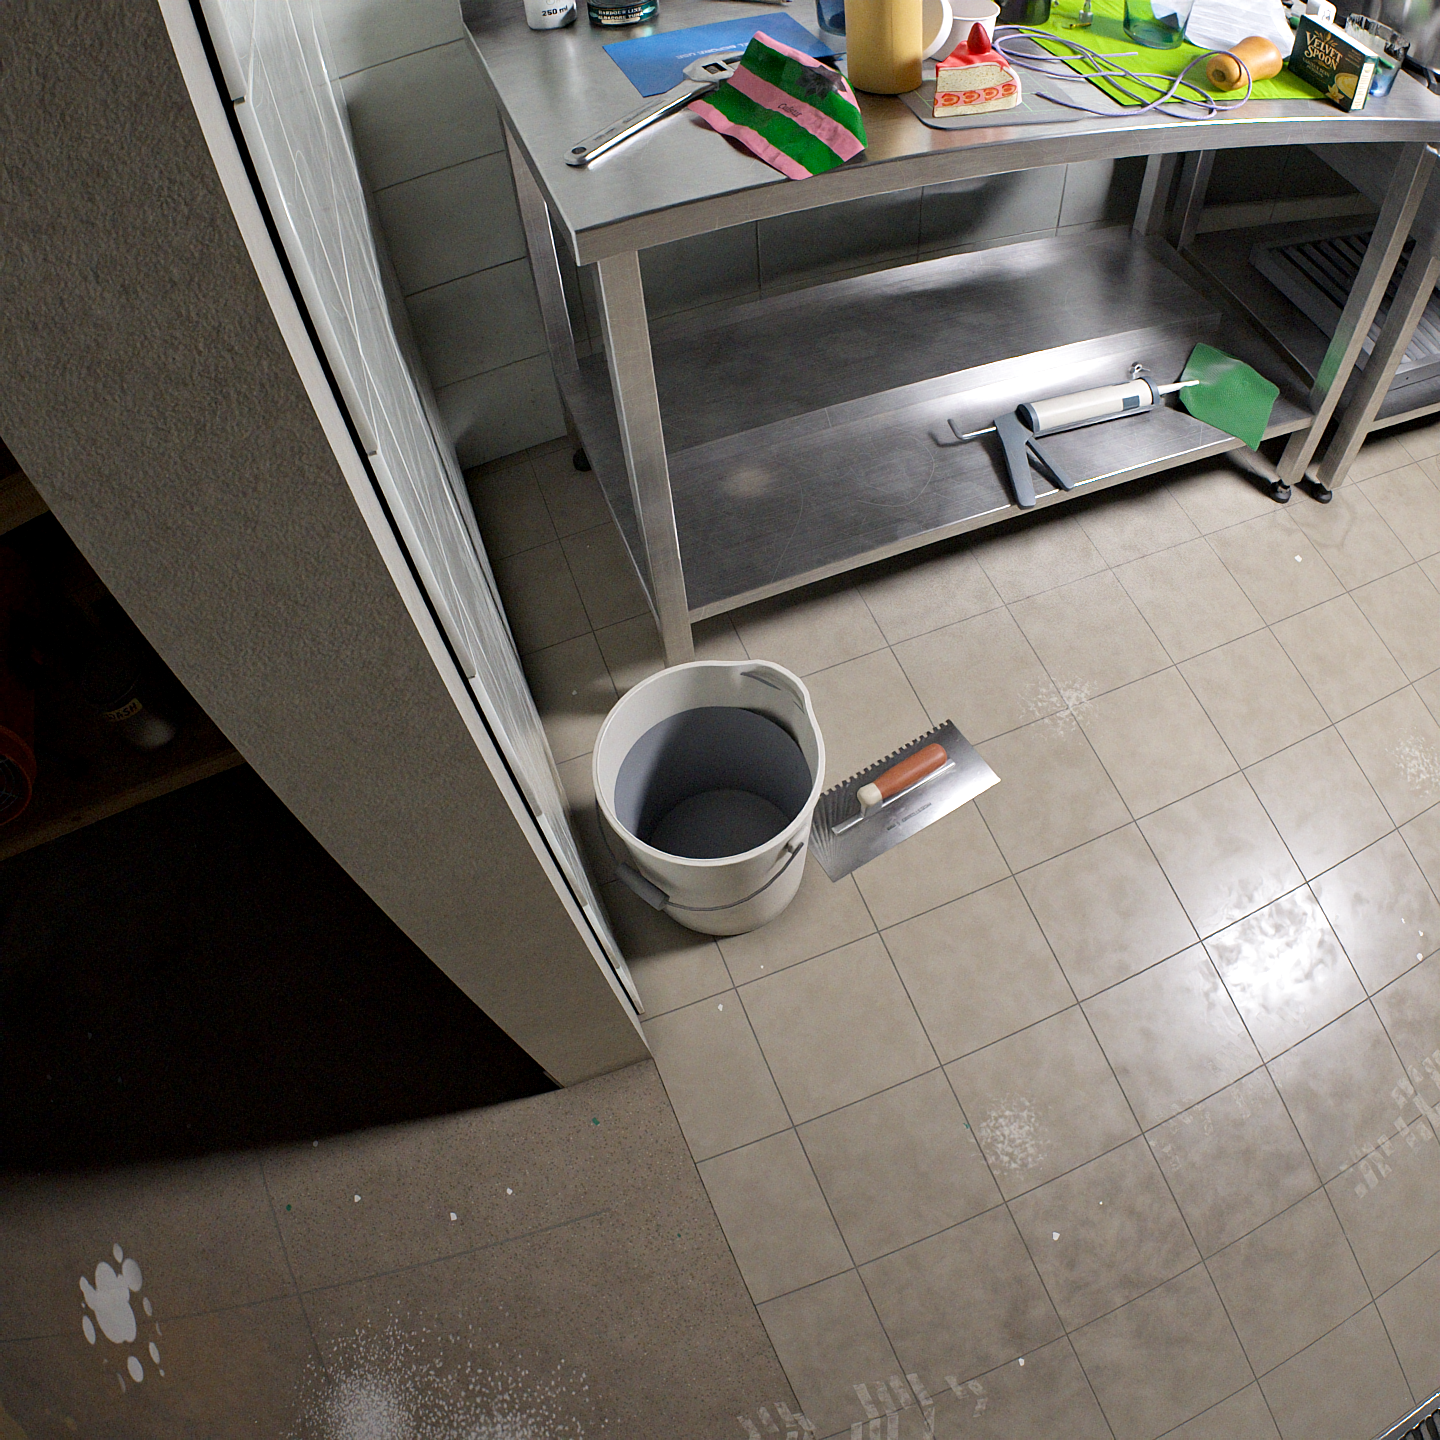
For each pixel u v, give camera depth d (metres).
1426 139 1.034
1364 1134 1.212
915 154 0.884
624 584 1.711
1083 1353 1.106
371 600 0.487
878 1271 1.183
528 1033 1.082
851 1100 1.297
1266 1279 1.128
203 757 1.333
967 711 1.573
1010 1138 1.260
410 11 1.115
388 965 1.406
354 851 0.662
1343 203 2.027
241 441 0.381
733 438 1.509
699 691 1.313
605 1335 1.150
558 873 0.925
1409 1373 1.020
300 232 0.389
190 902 1.456
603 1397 1.107
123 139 0.257
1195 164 1.683
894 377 1.559
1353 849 1.427
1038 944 1.390
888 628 1.650
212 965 1.405
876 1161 1.256
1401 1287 1.090
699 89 0.941
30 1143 1.249
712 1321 1.158
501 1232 1.219
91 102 0.240
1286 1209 1.174
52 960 1.404
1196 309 1.646
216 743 1.343
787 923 1.422
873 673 1.611
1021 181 1.739
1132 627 1.637
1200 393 1.567
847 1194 1.236
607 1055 1.254
